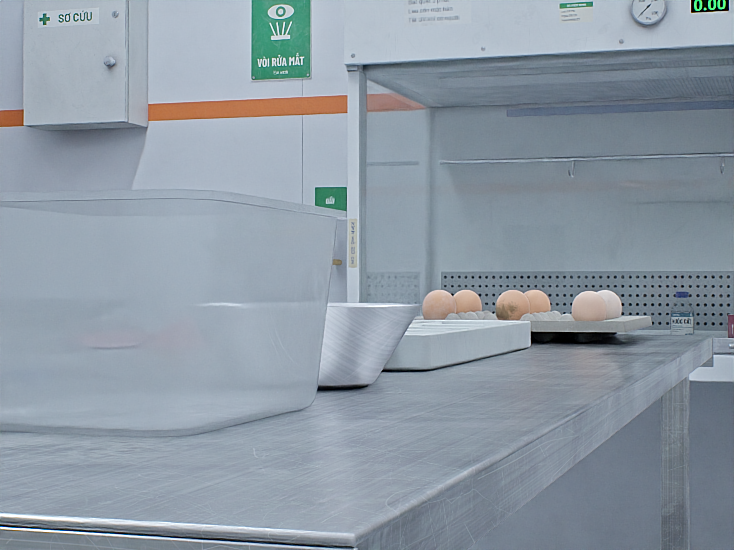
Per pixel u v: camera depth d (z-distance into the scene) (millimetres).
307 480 473
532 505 3887
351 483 466
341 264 4071
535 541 3884
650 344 1585
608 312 1792
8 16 4432
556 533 3865
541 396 834
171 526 387
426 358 1075
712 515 3734
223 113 4193
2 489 451
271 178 4143
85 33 4173
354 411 733
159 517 397
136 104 4195
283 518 395
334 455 543
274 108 4141
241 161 4174
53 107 4205
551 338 1640
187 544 385
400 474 488
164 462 520
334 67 4084
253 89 4164
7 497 434
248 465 512
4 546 404
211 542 383
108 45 4148
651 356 1313
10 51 4428
